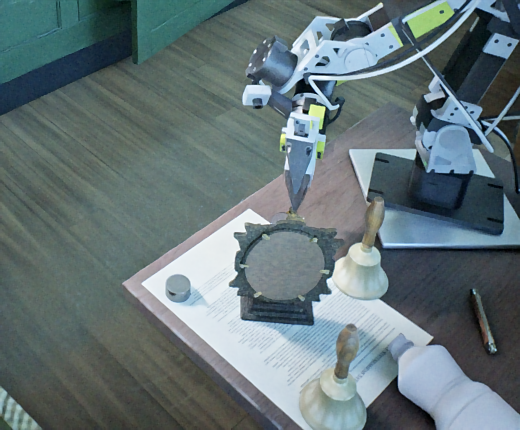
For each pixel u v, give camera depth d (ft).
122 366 5.943
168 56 9.894
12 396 5.725
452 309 3.433
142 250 6.984
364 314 3.411
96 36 9.333
